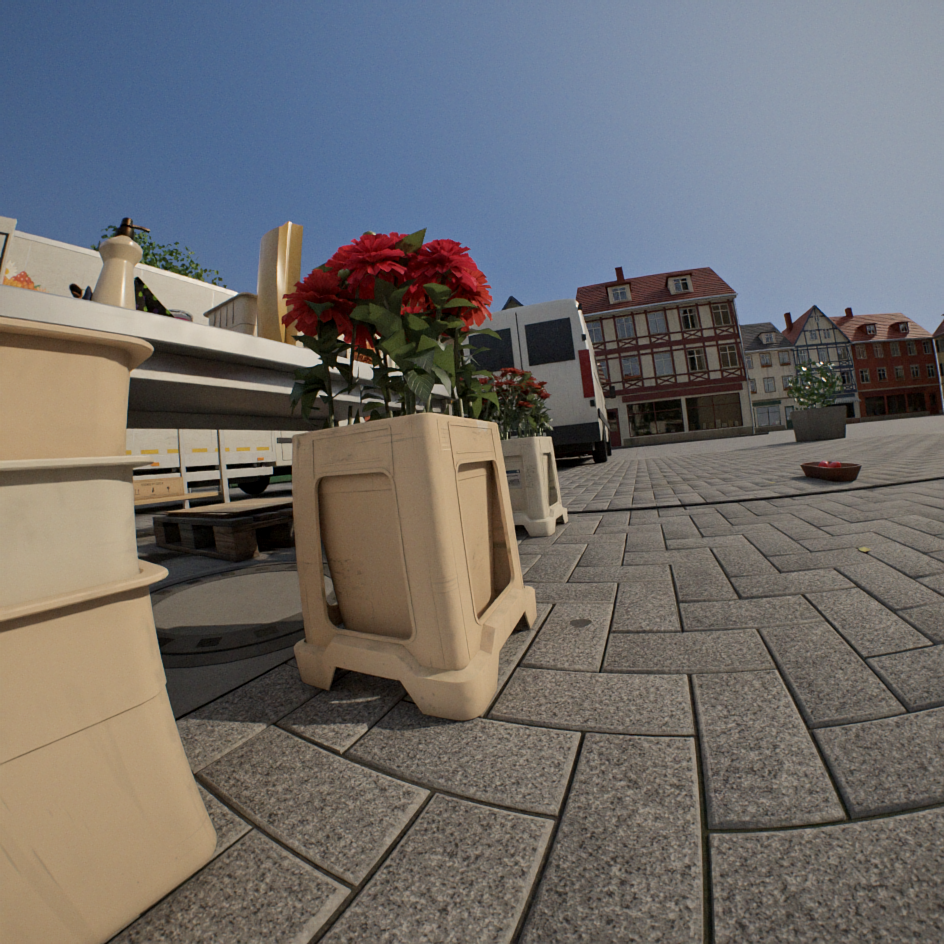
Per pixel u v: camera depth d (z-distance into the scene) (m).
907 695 0.219
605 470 4.116
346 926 0.125
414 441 0.386
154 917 0.093
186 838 0.139
